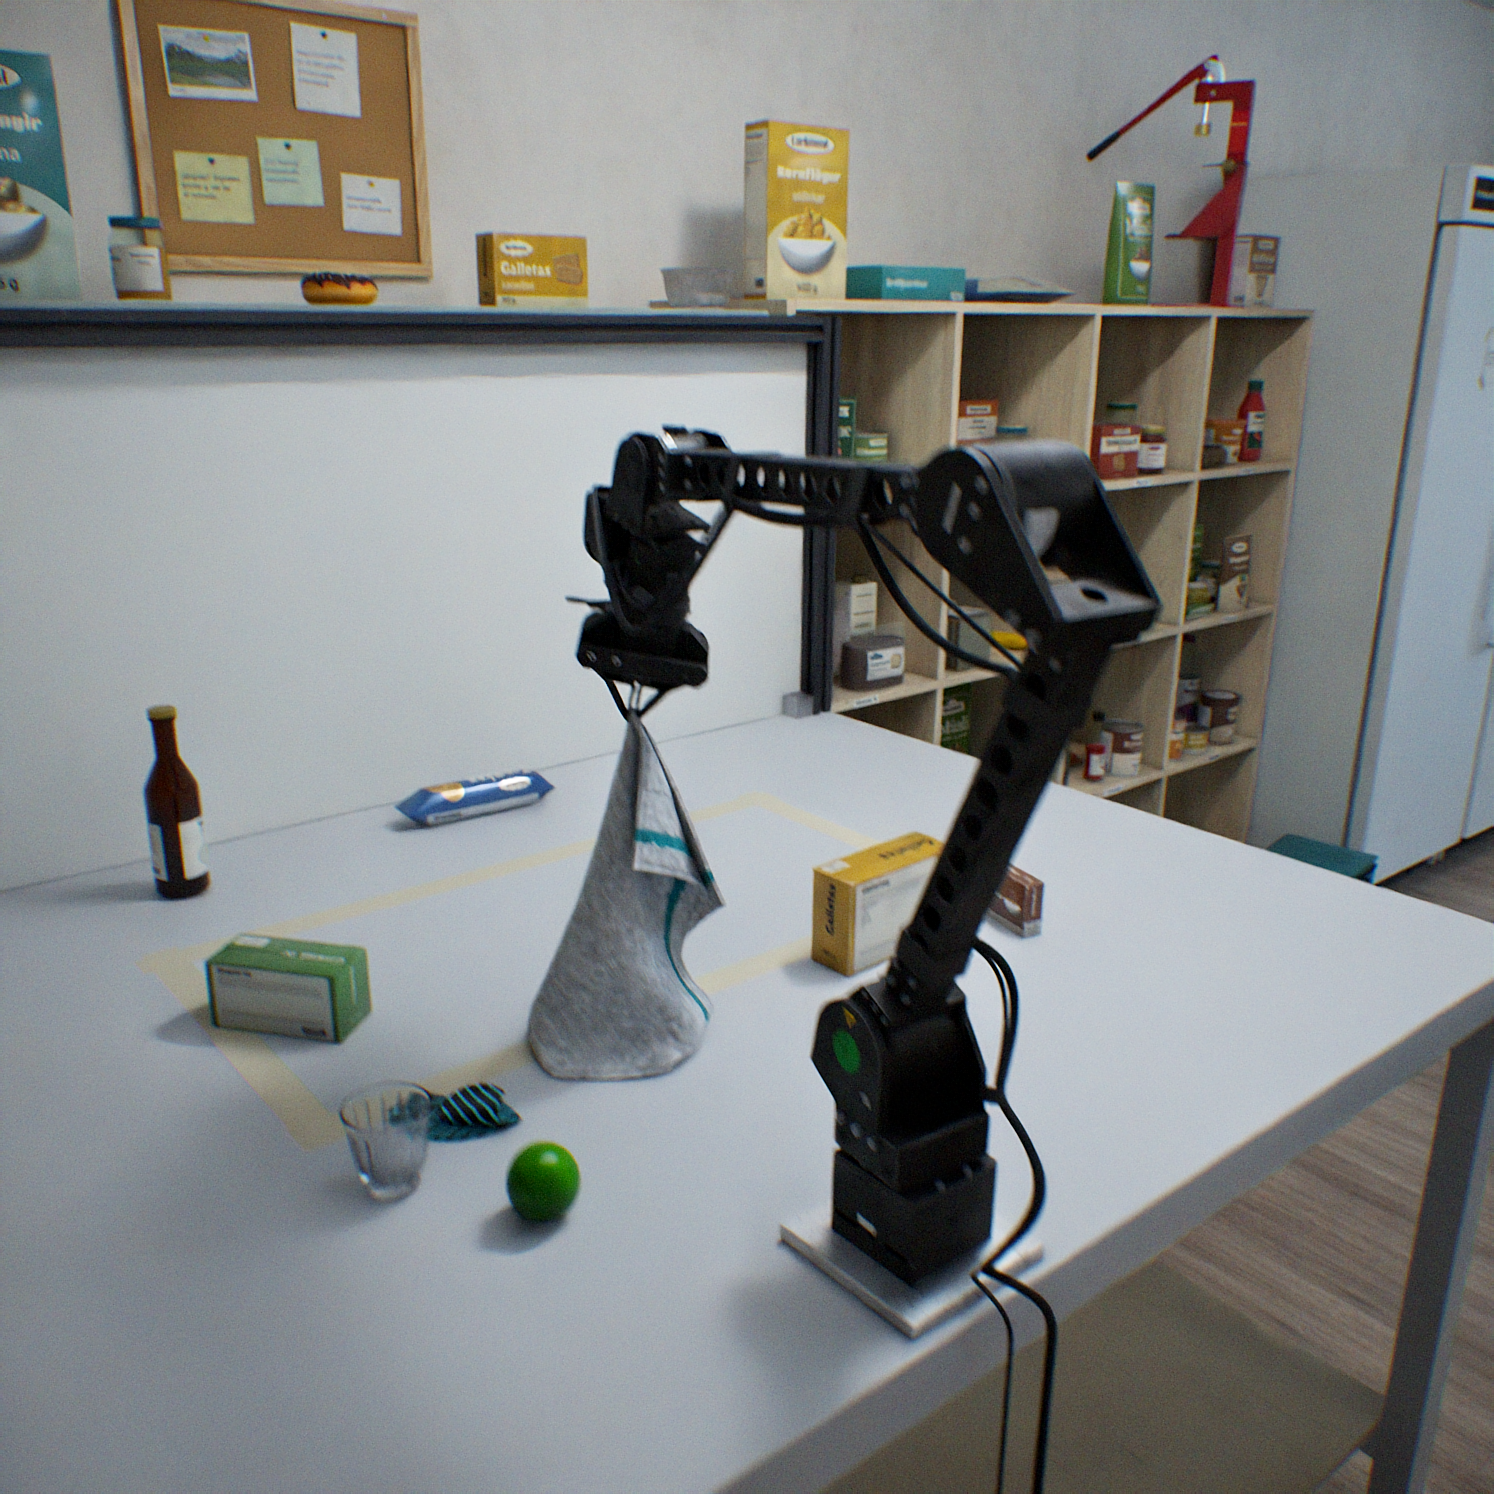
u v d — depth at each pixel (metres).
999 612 0.746
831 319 2.152
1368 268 3.266
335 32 2.093
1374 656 3.447
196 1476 0.794
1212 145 3.535
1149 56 3.299
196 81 1.988
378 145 2.177
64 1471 0.796
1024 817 0.828
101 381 1.533
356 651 1.807
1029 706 0.773
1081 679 0.761
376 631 1.819
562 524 1.963
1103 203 3.322
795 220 2.375
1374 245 3.245
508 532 1.910
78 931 1.494
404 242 2.241
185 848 1.558
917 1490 1.603
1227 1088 1.204
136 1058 1.239
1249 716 3.602
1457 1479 1.915
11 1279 0.955
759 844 1.756
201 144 2.013
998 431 2.918
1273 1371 1.789
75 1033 1.282
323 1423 0.832
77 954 1.440
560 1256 0.982
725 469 1.056
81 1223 1.014
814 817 1.851
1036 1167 0.936
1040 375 2.908
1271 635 3.517
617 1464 0.804
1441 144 4.254
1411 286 3.197
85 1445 0.815
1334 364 3.374
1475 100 4.321
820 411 2.176
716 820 1.839
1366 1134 2.728
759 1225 1.017
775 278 2.379
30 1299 0.935
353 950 1.295
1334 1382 1.772
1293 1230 2.438
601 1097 1.183
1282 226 3.411
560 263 2.073
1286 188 3.385
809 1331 0.911
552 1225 1.016
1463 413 3.312
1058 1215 1.031
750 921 1.531
